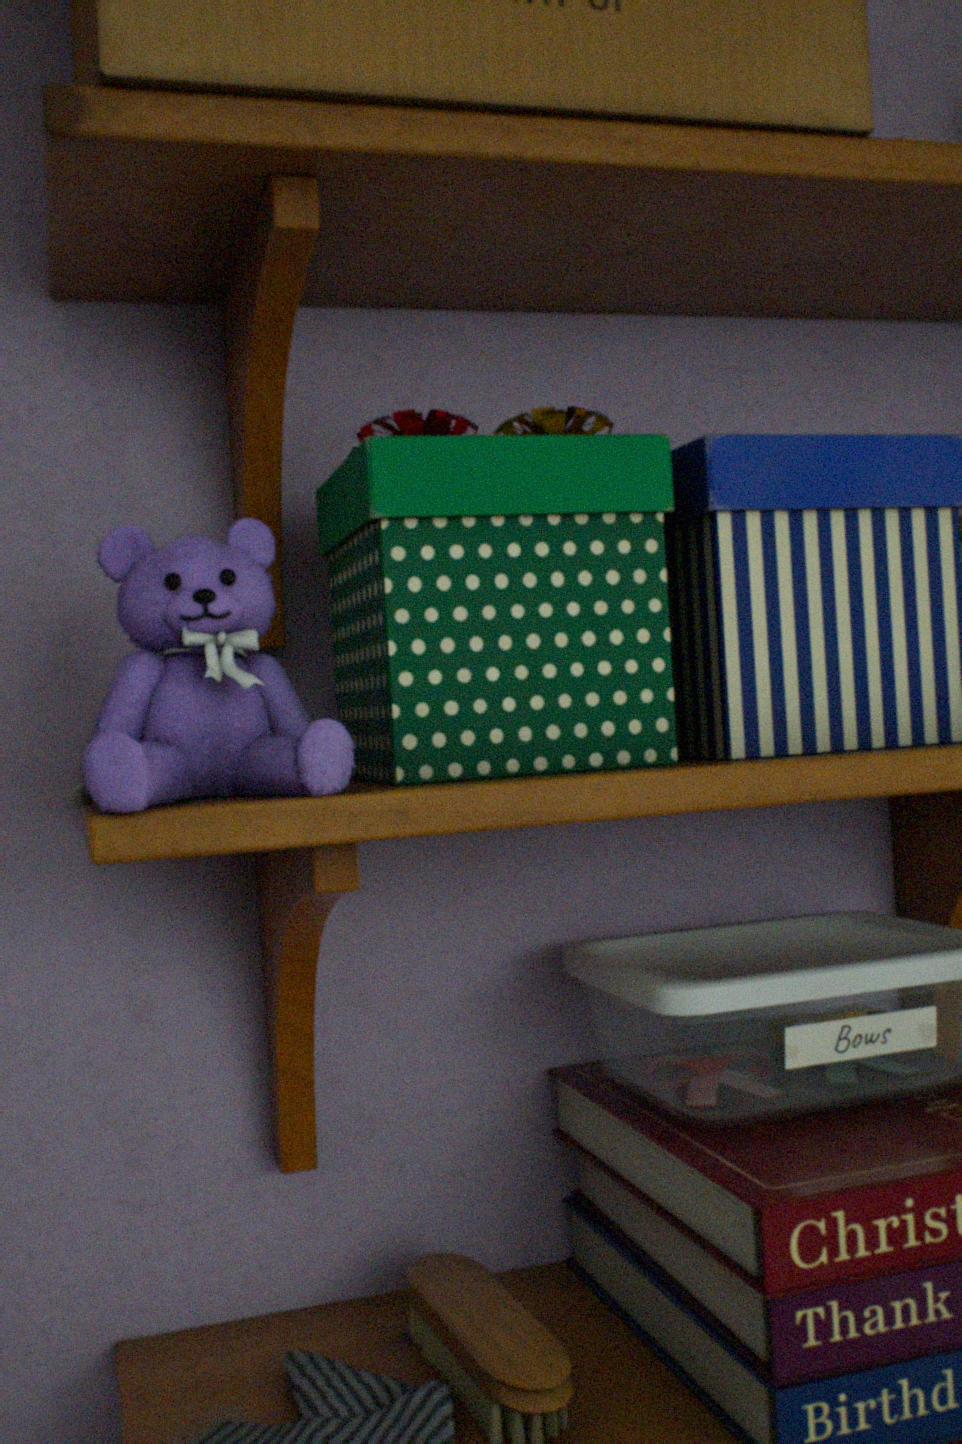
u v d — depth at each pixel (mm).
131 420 753
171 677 586
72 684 743
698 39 605
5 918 732
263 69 549
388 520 598
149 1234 751
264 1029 770
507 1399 604
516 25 580
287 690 611
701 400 850
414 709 600
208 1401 670
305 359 781
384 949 789
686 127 608
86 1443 740
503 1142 808
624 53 595
